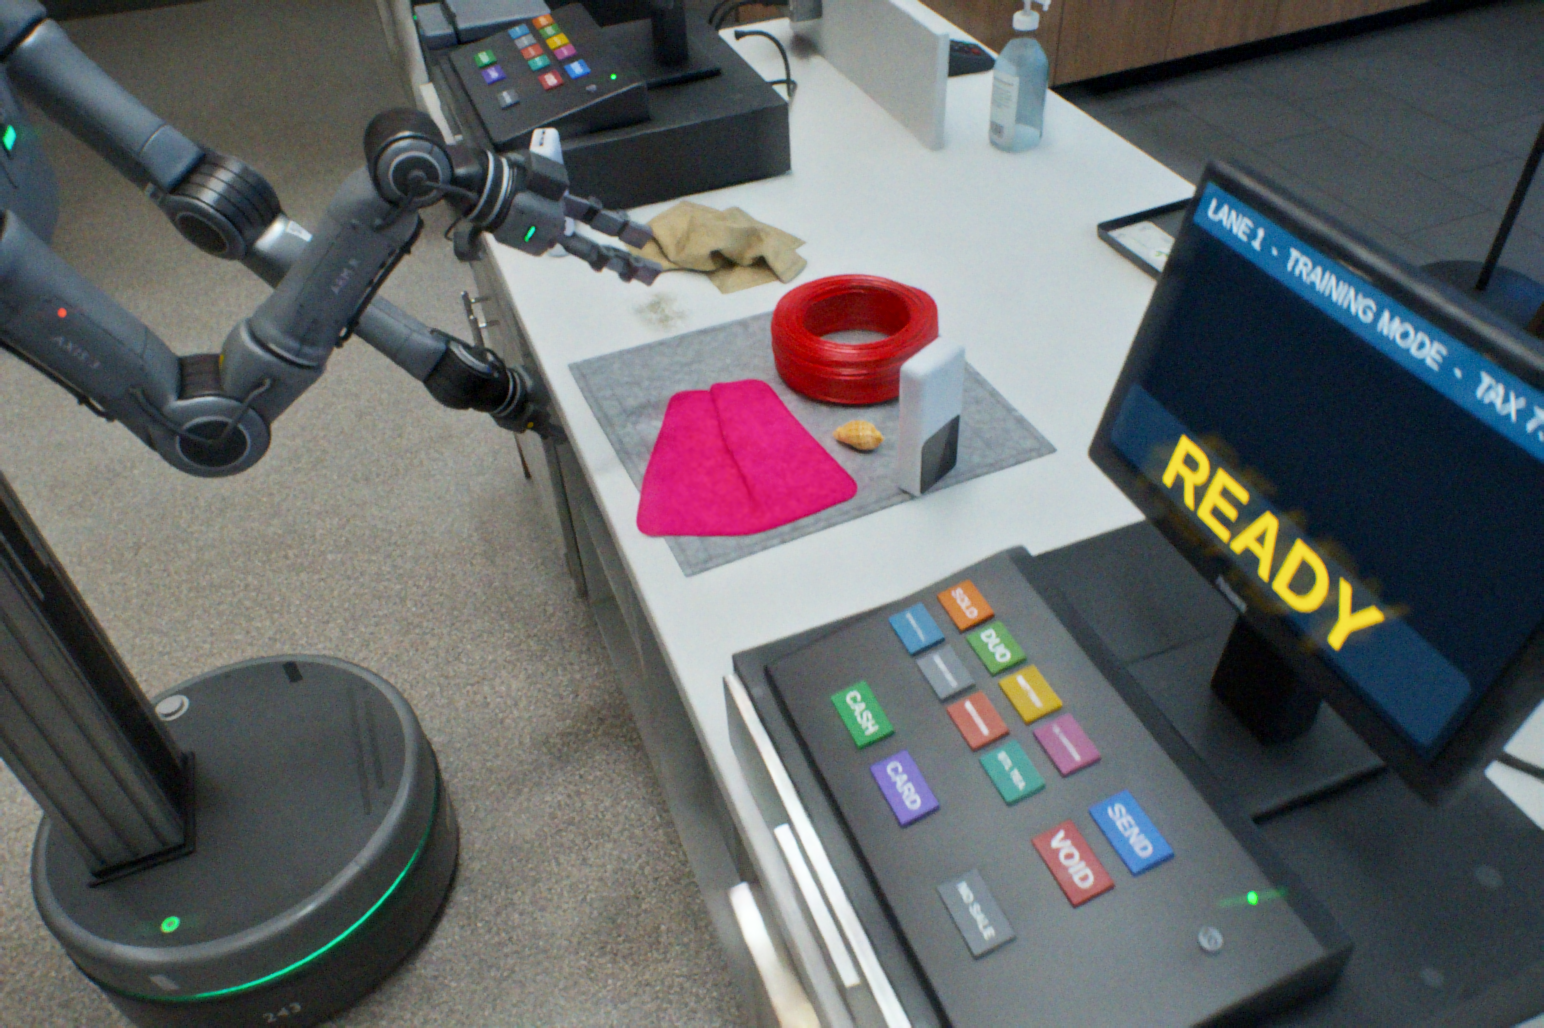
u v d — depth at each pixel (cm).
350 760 170.7
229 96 424.8
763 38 211.2
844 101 189.4
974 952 67.9
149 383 101.8
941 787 75.8
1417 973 68.4
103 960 150.5
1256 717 78.8
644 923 178.0
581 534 197.0
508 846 188.9
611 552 183.6
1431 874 73.0
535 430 154.3
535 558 238.8
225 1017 158.3
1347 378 62.2
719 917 161.8
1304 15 398.6
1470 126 364.8
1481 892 72.0
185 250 341.1
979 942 68.2
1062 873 69.8
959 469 119.2
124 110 124.9
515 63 170.9
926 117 173.3
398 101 416.4
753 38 211.4
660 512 115.8
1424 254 311.0
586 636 222.2
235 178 130.0
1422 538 59.1
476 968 173.9
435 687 214.4
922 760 77.5
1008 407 126.6
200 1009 156.3
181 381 105.5
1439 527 58.2
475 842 189.8
